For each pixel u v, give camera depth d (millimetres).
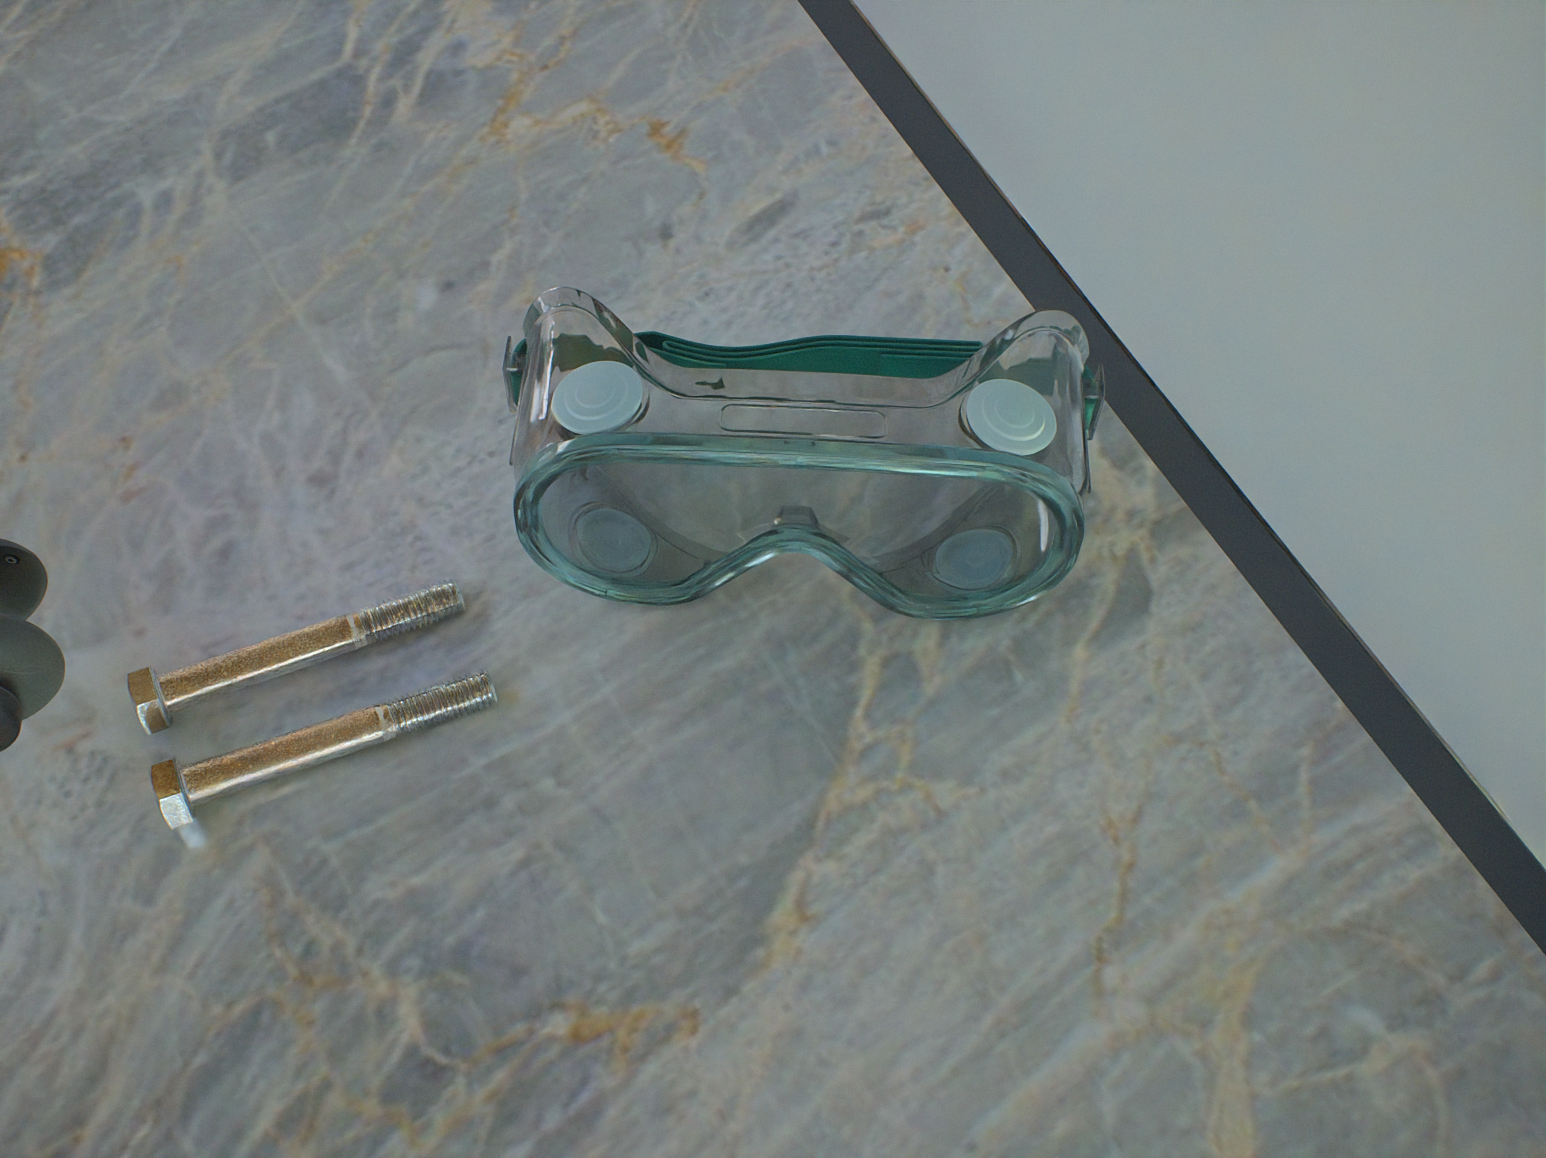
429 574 553
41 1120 476
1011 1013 492
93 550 555
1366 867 513
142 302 599
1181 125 511
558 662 539
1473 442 458
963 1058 486
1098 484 571
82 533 558
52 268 604
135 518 560
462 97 642
